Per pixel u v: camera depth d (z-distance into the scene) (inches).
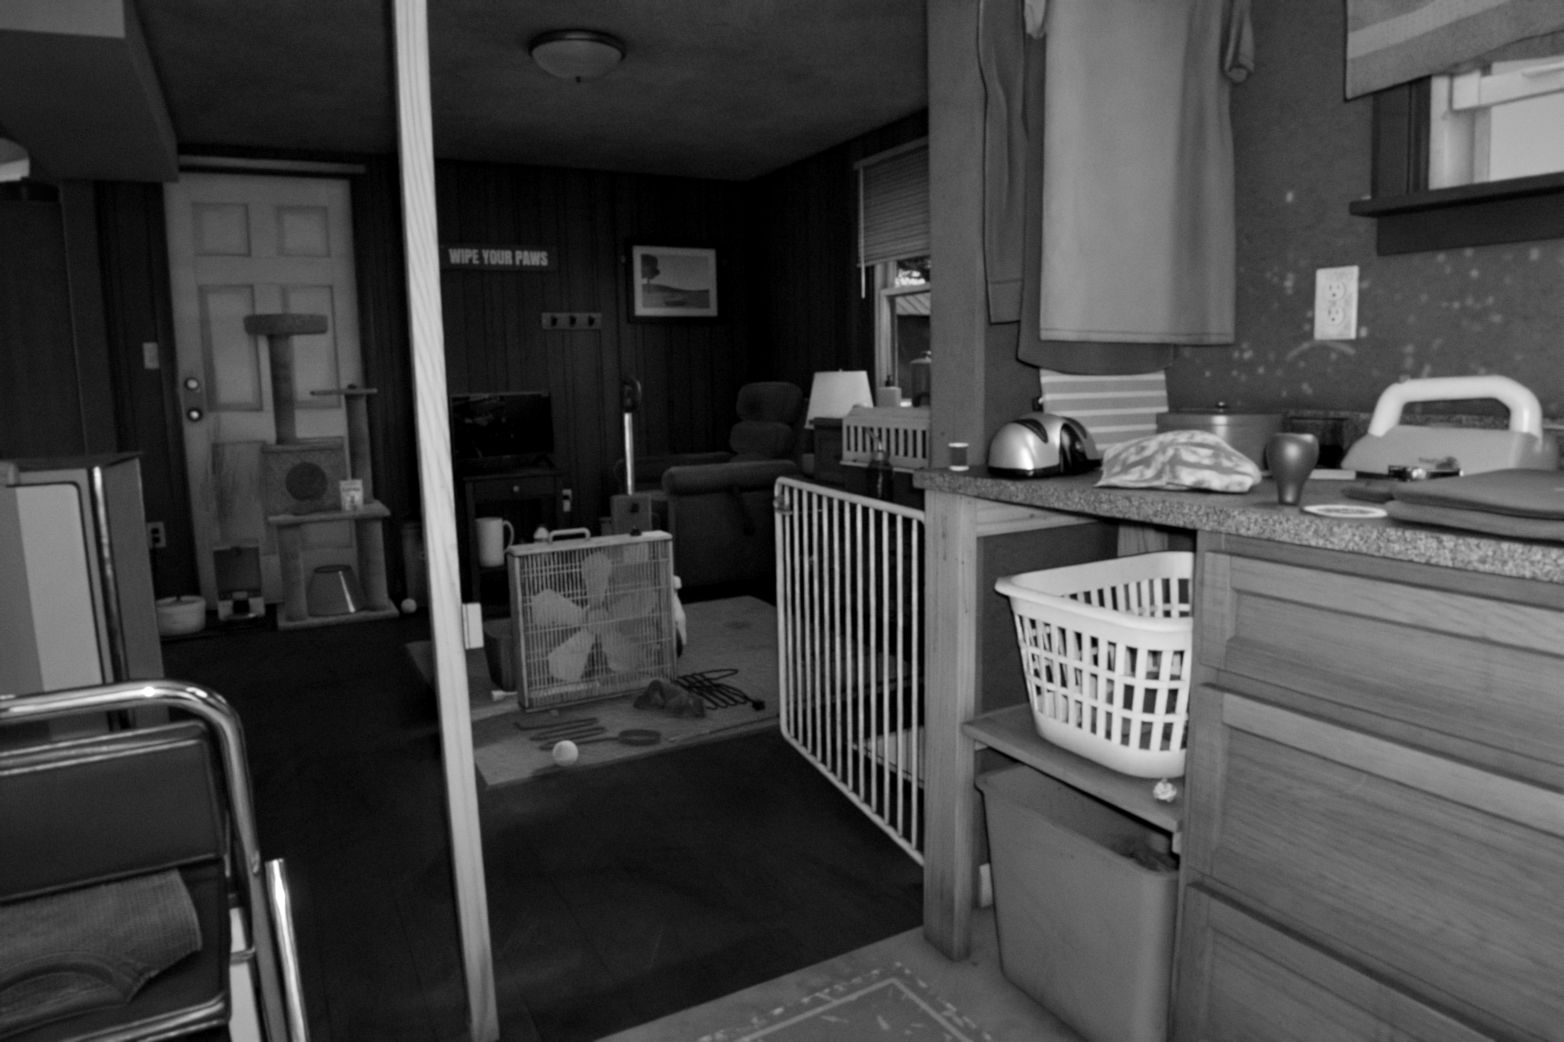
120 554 83.69
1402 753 36.59
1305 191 59.41
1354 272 56.98
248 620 159.68
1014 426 55.70
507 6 107.68
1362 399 57.54
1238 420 56.50
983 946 66.41
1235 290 60.85
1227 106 59.35
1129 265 56.09
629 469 130.66
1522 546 31.65
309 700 122.50
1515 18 36.43
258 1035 49.30
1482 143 53.65
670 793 93.14
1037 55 54.21
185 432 167.33
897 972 63.36
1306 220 59.56
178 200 162.44
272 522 155.22
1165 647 49.32
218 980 34.40
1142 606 66.14
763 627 154.50
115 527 82.68
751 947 67.09
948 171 66.14
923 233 157.46
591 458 201.77
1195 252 60.08
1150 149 55.73
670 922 70.47
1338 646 38.96
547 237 191.87
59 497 74.81
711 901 73.32
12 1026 30.97
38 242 147.74
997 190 54.70
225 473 171.40
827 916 70.87
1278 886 41.94
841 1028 57.82
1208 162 58.59
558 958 66.04
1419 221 52.97
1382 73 41.93
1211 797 44.85
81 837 30.22
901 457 101.48
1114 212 55.14
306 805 91.05
